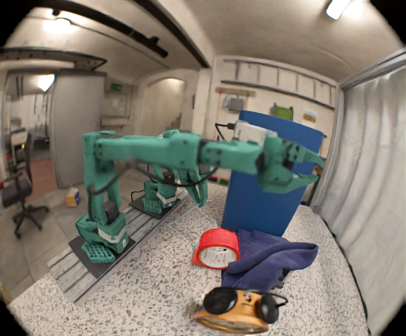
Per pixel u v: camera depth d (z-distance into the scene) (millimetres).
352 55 393
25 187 537
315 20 323
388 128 130
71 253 174
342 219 361
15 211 526
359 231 240
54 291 84
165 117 3837
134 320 126
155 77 2498
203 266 287
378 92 135
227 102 1631
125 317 125
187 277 251
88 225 194
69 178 1556
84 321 73
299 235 404
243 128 190
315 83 1158
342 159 426
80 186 1708
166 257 296
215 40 1135
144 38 917
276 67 1308
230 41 1112
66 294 87
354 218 281
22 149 1277
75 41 597
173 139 125
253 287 174
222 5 526
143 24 750
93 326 74
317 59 836
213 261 292
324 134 1377
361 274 136
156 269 256
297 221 491
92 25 499
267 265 187
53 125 1094
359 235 228
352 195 328
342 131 437
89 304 114
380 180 184
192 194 296
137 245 295
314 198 589
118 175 117
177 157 130
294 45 807
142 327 117
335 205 441
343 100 370
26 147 619
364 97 227
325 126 1340
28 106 1368
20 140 1213
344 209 359
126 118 2720
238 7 520
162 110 3595
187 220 453
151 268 255
